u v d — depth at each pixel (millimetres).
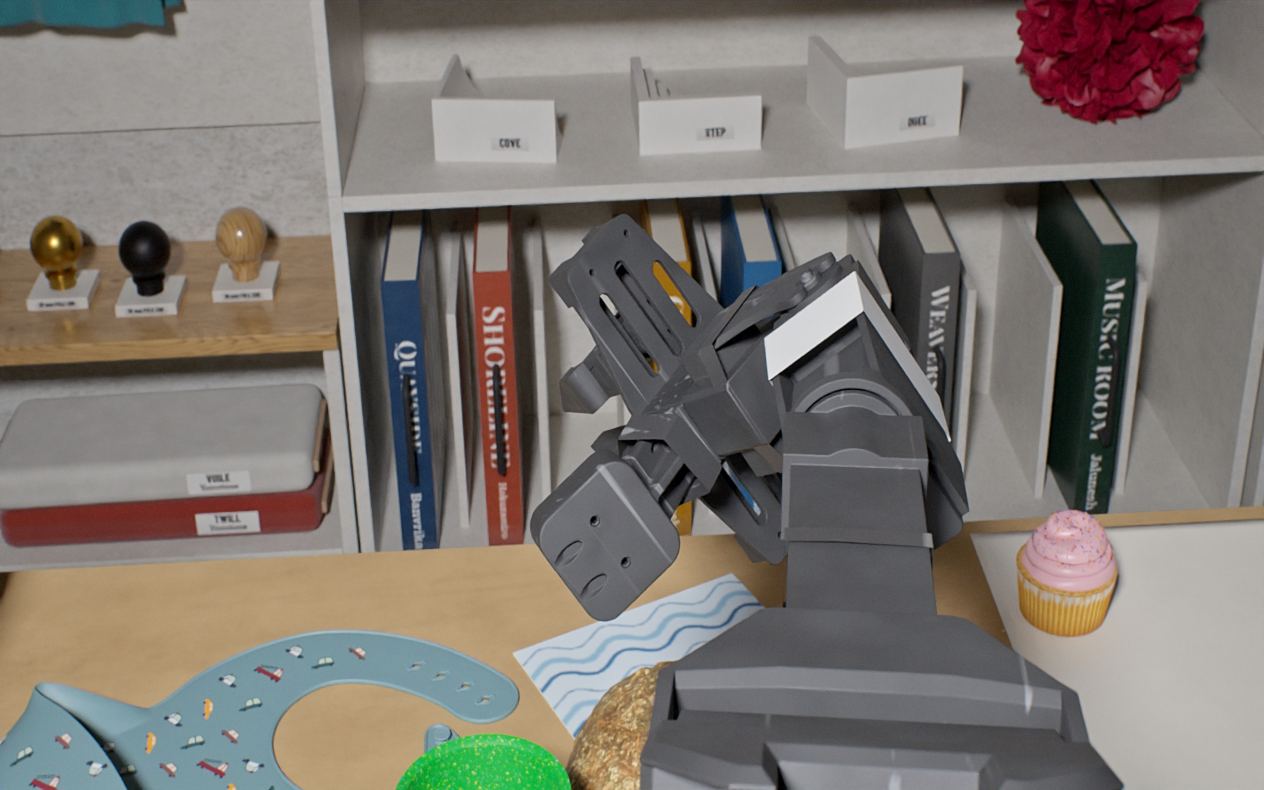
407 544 2461
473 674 1073
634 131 2362
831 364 621
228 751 1019
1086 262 2403
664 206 2485
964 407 2492
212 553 2546
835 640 437
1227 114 2365
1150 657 1075
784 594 1138
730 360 702
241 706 1053
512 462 2431
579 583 697
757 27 2536
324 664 1084
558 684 1065
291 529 2567
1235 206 2396
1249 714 1029
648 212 2456
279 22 2496
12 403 2744
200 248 2620
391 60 2528
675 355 781
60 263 2444
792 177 2223
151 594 1153
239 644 1106
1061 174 2241
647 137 2285
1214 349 2493
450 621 1121
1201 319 2539
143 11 2369
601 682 1065
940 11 2541
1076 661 1074
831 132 2342
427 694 1058
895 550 495
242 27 2496
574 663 1081
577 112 2424
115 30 2488
